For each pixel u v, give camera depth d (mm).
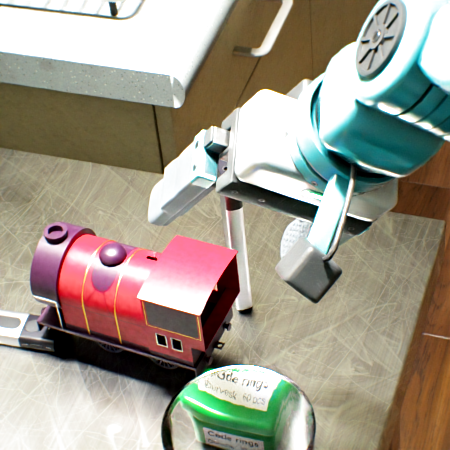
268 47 1366
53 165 1143
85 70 1188
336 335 975
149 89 1179
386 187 737
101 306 925
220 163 918
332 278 671
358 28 1956
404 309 989
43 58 1194
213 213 1082
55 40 1210
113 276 919
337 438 907
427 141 672
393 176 694
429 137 671
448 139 652
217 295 959
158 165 1266
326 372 951
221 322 924
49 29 1224
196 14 1222
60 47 1202
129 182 1119
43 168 1141
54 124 1273
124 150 1267
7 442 928
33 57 1197
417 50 608
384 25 633
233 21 1352
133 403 944
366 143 669
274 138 712
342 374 948
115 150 1271
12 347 993
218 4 1236
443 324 2100
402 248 1035
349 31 1899
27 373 973
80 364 975
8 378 971
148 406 941
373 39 636
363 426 913
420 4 614
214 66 1315
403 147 672
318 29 1714
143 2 1243
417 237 1043
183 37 1197
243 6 1377
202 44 1200
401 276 1013
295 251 677
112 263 919
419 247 1035
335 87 678
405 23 619
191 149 765
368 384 940
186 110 1254
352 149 674
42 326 977
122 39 1203
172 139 1237
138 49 1189
